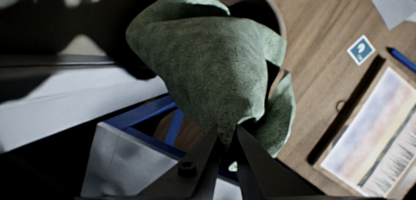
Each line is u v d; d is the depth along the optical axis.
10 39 0.181
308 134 0.326
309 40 0.308
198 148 0.101
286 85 0.162
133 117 0.482
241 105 0.116
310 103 0.319
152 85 0.605
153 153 0.384
